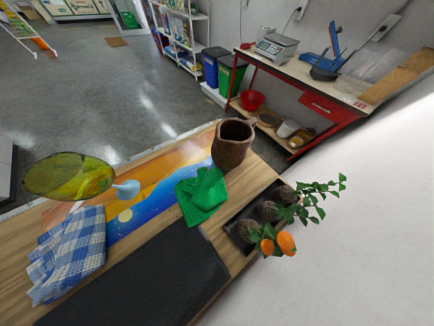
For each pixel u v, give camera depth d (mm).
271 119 1610
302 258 213
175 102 2002
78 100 1882
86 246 247
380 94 716
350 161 430
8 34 3090
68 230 266
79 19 3894
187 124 1744
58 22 3726
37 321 217
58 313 220
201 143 455
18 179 1194
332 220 244
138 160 402
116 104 1885
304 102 965
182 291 245
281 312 162
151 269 258
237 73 1560
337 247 188
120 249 277
